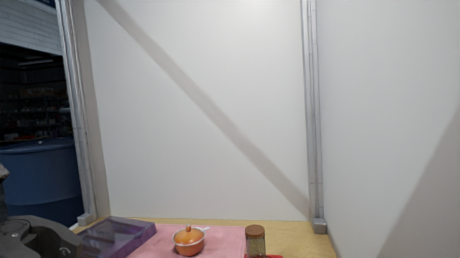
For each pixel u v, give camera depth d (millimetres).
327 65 617
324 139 703
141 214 950
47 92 6805
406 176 278
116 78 907
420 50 240
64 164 1240
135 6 863
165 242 756
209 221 880
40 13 3526
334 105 572
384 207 339
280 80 795
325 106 666
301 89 785
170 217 927
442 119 215
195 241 668
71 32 905
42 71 8746
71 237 364
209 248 708
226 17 806
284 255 656
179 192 908
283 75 791
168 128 889
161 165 910
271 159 829
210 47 827
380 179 347
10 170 1196
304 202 823
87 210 950
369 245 403
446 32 204
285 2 767
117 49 894
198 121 864
